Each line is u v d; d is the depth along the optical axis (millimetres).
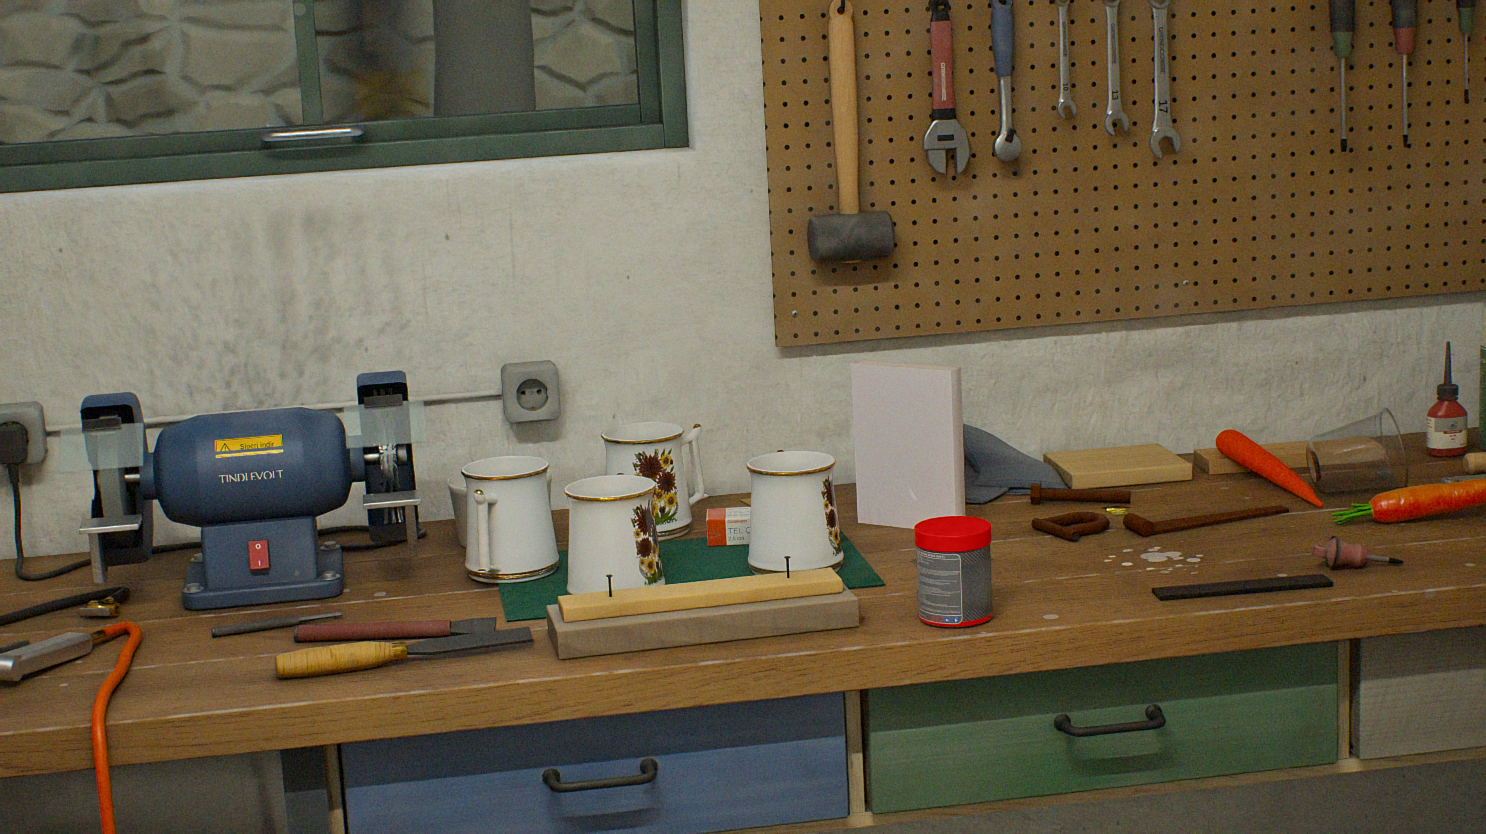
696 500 2754
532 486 2523
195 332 2740
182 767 2846
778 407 2877
